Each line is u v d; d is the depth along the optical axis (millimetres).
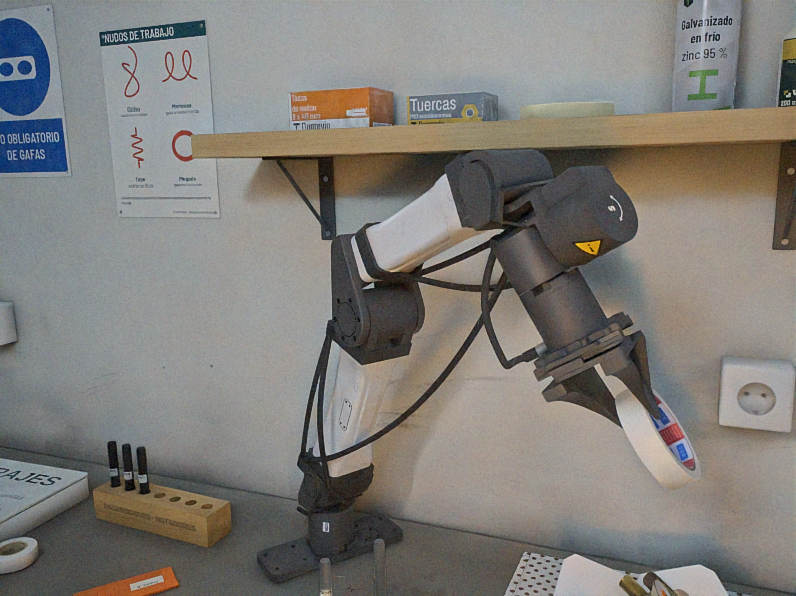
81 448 1361
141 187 1186
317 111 933
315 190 1063
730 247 858
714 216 859
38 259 1312
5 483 1144
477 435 1034
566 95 899
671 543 953
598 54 875
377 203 1027
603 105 782
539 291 615
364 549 986
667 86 852
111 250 1240
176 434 1261
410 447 1081
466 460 1048
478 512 1057
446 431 1052
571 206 557
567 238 563
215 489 1199
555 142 742
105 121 1192
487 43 925
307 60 1028
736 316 870
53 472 1180
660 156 870
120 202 1210
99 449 1343
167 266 1199
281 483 1190
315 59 1023
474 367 1016
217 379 1202
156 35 1119
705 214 862
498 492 1038
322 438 872
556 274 600
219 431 1221
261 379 1166
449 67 950
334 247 804
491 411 1018
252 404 1183
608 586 762
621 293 918
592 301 606
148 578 937
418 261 755
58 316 1320
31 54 1224
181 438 1258
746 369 834
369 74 996
